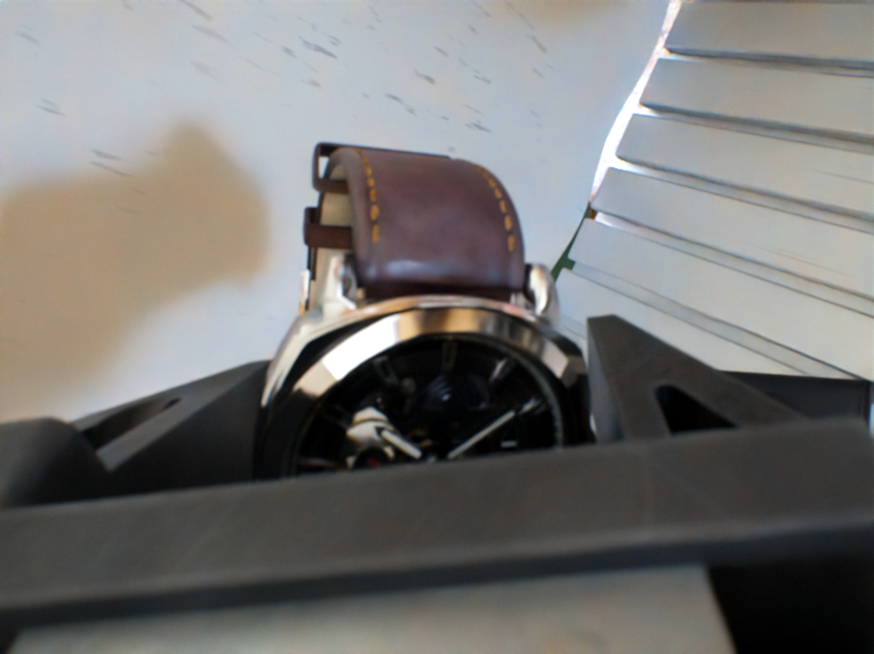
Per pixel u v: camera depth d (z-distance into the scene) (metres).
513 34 0.383
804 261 0.360
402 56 0.345
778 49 0.392
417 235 0.073
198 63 0.283
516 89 0.403
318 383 0.067
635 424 0.072
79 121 0.267
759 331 0.371
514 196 0.428
